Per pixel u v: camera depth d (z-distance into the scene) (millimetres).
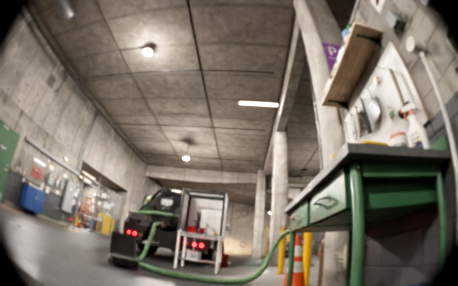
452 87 554
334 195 775
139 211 5743
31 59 4433
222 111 8341
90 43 5358
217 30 5081
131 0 4182
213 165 13521
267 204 16435
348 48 1335
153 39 5389
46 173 5723
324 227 1131
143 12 4551
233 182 13911
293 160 11824
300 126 8728
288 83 5901
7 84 3633
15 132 4219
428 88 741
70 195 6873
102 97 7956
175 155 12039
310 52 3050
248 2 4260
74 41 5189
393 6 902
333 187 795
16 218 2676
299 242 1822
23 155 4612
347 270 1315
